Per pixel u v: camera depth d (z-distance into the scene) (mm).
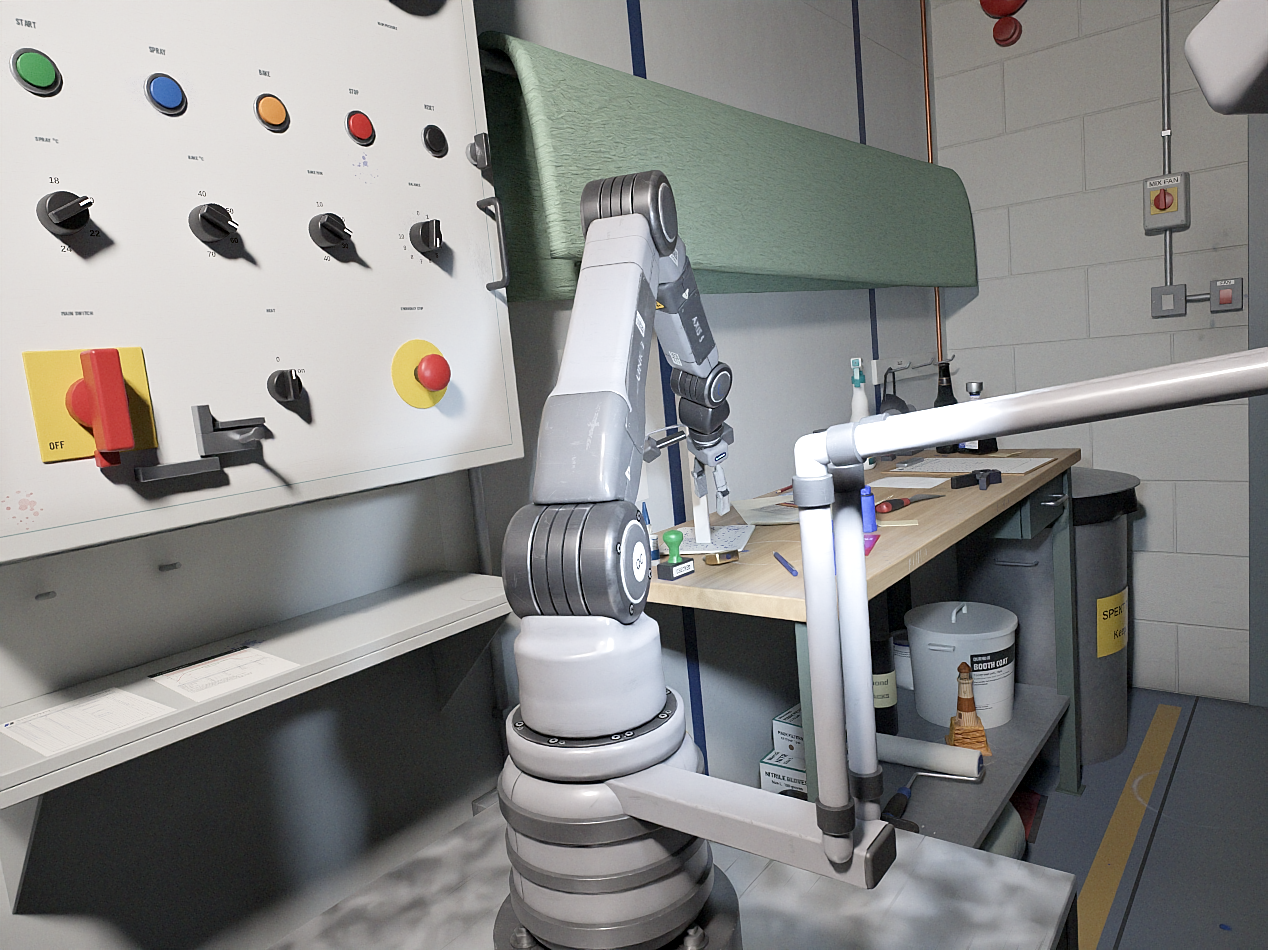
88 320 720
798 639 1086
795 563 1234
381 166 941
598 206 800
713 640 1839
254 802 1052
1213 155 2407
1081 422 395
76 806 902
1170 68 2436
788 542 1371
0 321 672
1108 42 2519
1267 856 1849
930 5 2807
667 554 1362
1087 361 2689
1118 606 2273
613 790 618
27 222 686
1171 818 2021
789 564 1186
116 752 718
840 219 2041
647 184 787
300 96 867
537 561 631
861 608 518
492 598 1041
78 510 715
